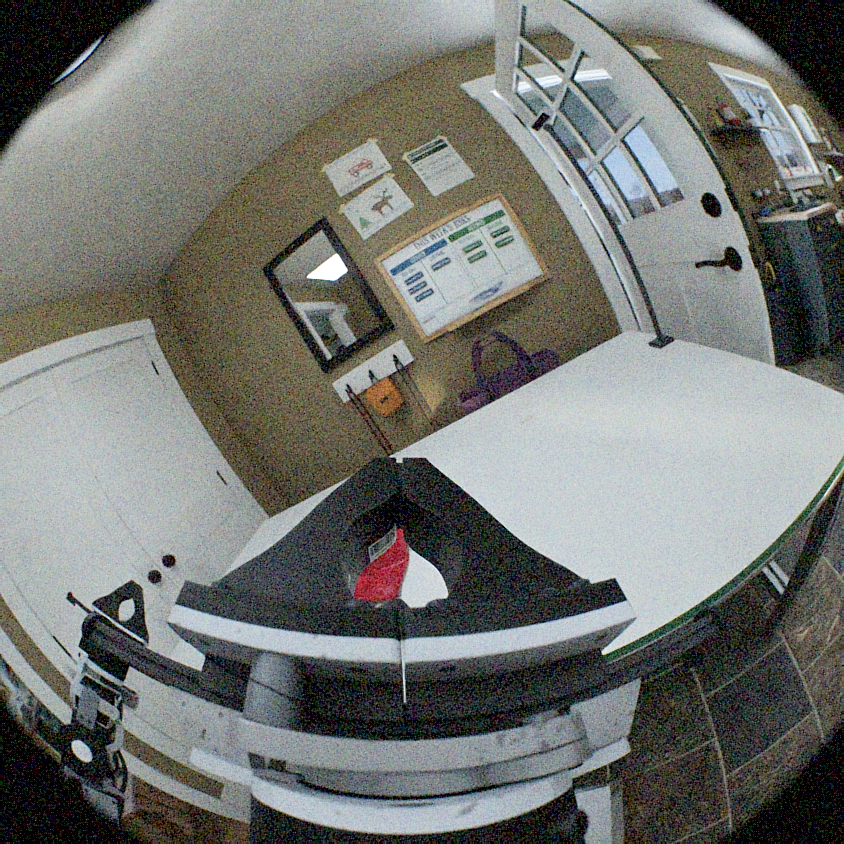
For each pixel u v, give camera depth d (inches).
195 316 55.70
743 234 12.82
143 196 26.28
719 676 14.43
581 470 19.22
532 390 36.78
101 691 3.59
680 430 15.79
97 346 34.04
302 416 62.47
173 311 55.46
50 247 14.05
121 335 40.47
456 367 55.71
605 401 24.67
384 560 21.33
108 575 24.86
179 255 49.90
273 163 41.82
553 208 42.64
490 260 47.55
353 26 15.74
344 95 33.97
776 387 11.24
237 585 2.04
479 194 43.28
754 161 22.31
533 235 45.19
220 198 44.16
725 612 20.35
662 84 8.14
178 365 55.86
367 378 57.29
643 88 9.91
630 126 16.31
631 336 33.28
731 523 8.75
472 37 24.14
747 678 11.20
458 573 2.45
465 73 31.52
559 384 33.69
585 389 28.87
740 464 10.46
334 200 45.33
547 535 16.16
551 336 51.72
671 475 13.67
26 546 11.71
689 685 16.45
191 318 55.93
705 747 8.11
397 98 35.42
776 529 6.53
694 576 8.41
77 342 29.09
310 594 2.11
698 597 7.55
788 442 8.43
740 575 6.91
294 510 47.27
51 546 16.57
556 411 28.56
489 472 26.00
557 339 51.78
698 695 14.51
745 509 8.59
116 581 25.77
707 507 10.43
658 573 9.82
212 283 52.56
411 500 3.39
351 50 21.74
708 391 16.42
